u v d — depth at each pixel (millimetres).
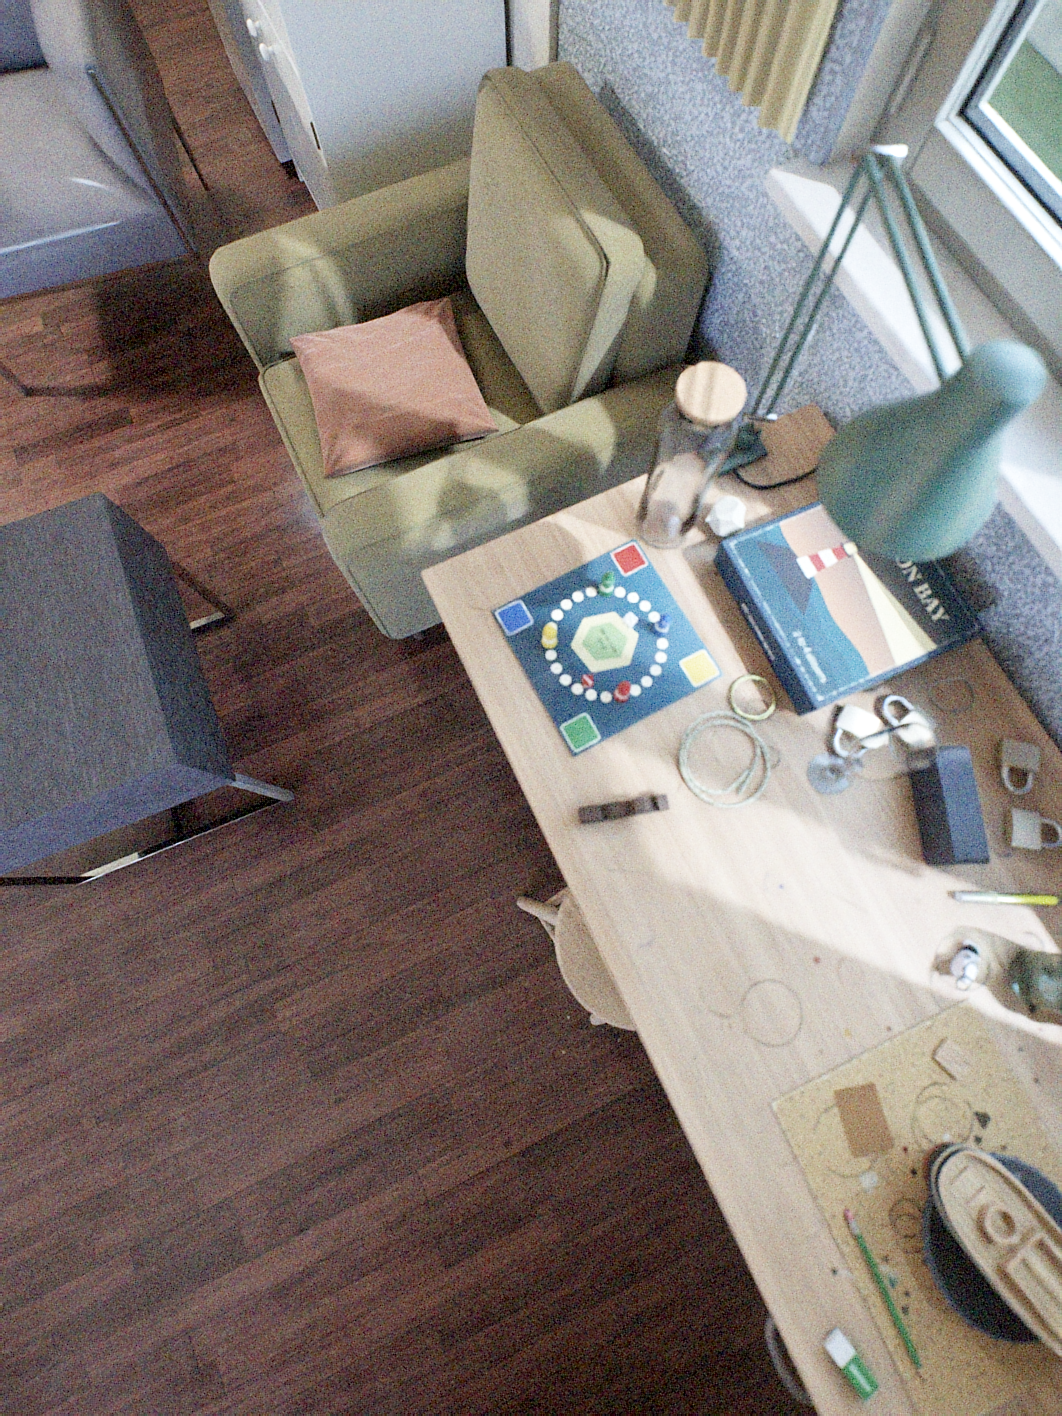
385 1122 1458
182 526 1852
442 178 1400
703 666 947
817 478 569
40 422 1946
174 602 1368
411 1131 1453
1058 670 884
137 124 1486
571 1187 1423
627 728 927
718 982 838
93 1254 1394
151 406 1959
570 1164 1435
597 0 1172
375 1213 1412
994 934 852
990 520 884
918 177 830
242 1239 1400
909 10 751
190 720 1215
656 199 1120
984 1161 729
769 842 884
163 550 1426
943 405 465
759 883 870
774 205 996
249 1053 1495
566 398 1311
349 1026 1510
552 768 912
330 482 1404
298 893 1588
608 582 939
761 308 1121
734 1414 1318
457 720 1700
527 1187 1424
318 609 1784
